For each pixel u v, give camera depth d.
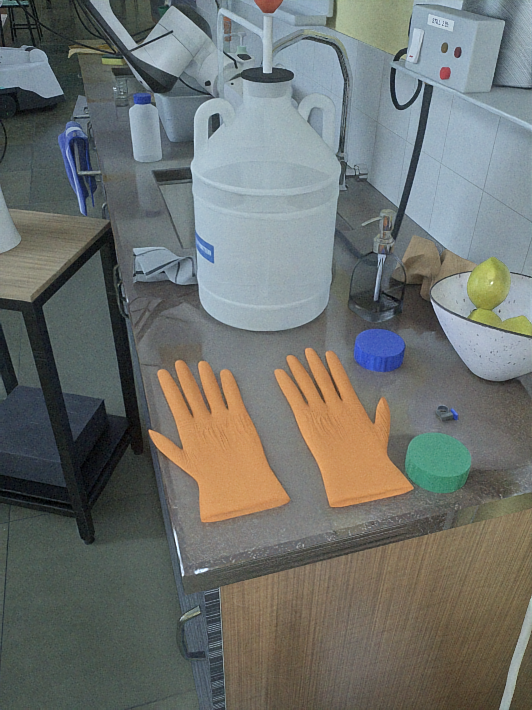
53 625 1.484
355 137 1.562
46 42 7.957
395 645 0.864
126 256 1.177
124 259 1.167
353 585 0.738
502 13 0.693
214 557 0.631
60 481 1.632
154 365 0.896
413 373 0.891
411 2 1.230
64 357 2.372
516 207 1.006
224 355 0.919
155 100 1.987
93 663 1.411
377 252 0.959
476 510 0.702
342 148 1.425
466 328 0.801
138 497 1.812
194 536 0.652
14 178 3.933
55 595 1.549
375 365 0.888
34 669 1.397
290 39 1.255
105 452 1.754
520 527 0.774
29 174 3.997
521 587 0.874
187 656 0.793
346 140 1.417
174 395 0.822
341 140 1.416
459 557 0.773
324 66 1.684
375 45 1.402
